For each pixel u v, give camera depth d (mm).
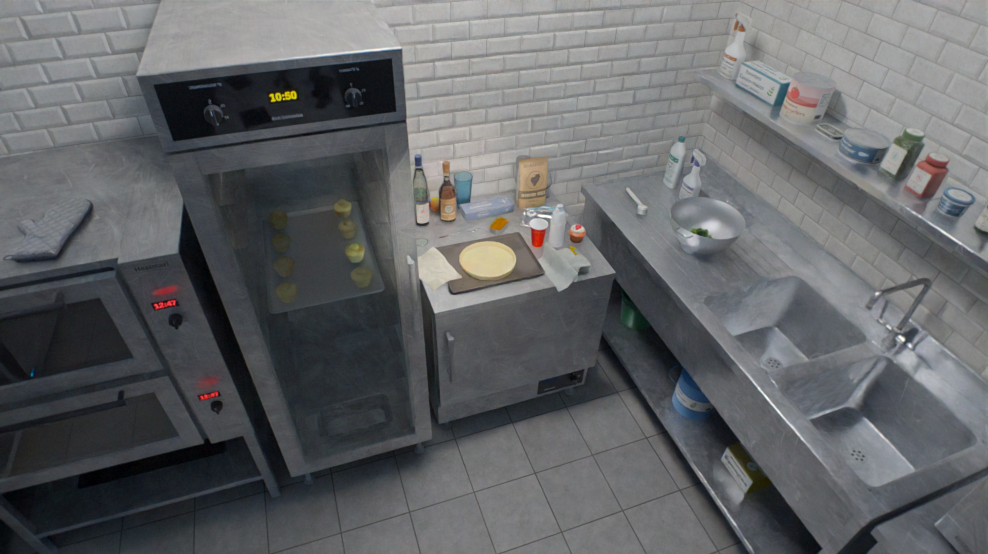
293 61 1371
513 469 2686
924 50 1862
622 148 2911
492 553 2386
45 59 1842
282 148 1497
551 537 2444
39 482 1945
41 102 1916
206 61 1341
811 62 2294
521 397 2833
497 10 2255
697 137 3034
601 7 2391
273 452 2718
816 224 2442
